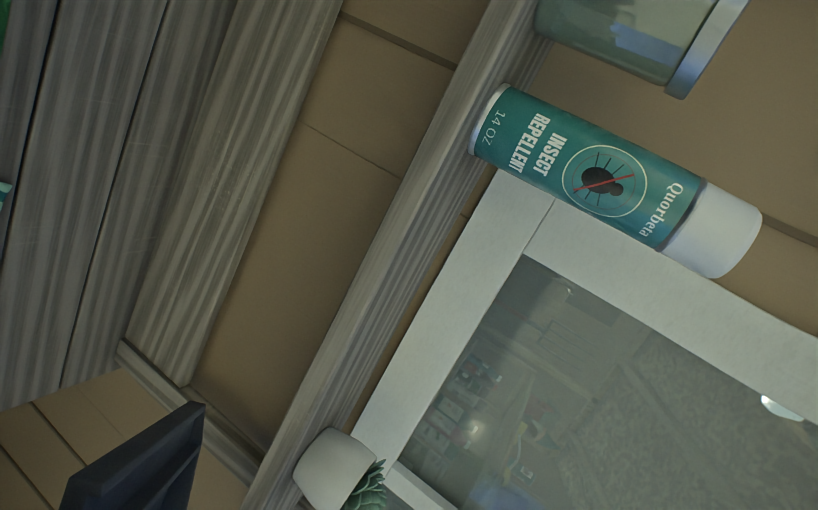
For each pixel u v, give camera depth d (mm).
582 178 357
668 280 460
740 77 432
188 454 117
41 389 669
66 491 61
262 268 701
